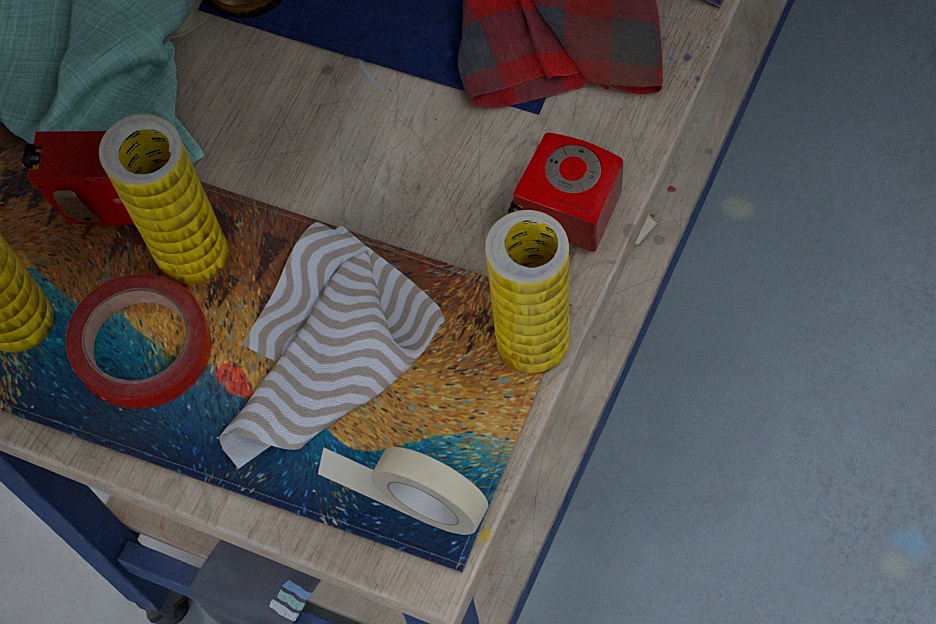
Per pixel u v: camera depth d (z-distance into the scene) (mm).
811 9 2195
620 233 1096
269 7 1145
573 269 1086
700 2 1160
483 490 1028
